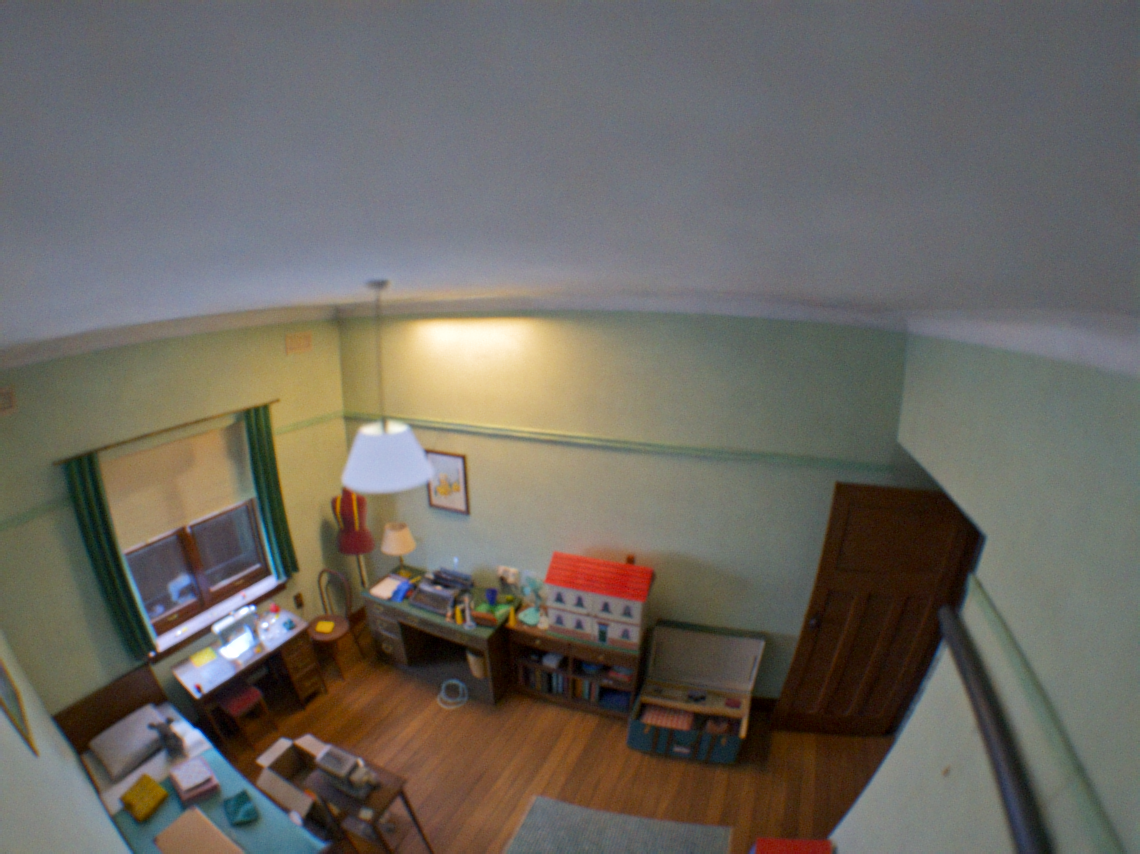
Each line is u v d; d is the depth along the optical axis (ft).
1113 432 1.867
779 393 9.078
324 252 2.410
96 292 1.909
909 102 0.499
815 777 7.929
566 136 0.927
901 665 8.222
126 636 6.262
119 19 0.197
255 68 0.434
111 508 6.645
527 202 1.605
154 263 1.633
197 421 8.475
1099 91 0.210
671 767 9.027
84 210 0.672
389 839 5.579
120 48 0.242
